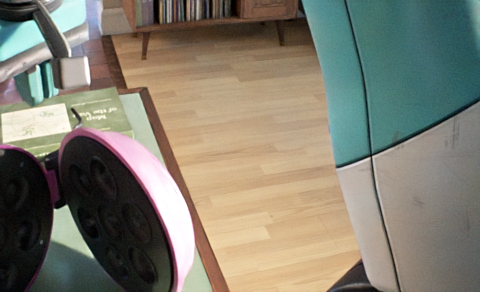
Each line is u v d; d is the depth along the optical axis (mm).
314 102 2686
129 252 713
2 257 710
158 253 658
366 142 210
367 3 193
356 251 1896
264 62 3006
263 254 1874
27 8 453
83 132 679
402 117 199
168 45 3140
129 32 3269
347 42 205
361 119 210
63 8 488
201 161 2278
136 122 1140
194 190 2130
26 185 737
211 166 2254
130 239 696
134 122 1140
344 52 208
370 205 217
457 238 206
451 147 194
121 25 3231
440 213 202
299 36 3302
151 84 2773
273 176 2216
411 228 210
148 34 2924
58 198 795
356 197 222
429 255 212
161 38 3214
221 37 3248
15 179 720
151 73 2866
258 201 2092
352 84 210
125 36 3228
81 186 755
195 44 3160
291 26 3419
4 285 735
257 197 2110
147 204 630
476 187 196
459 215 201
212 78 2841
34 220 768
